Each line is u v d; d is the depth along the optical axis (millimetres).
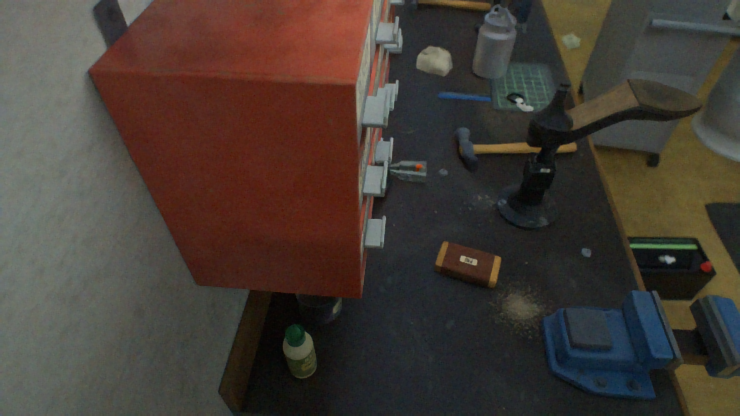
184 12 398
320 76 330
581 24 3365
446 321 793
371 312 805
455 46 1421
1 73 269
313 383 722
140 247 428
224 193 422
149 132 376
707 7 1789
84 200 347
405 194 997
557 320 736
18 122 283
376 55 538
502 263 874
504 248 897
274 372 734
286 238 463
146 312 446
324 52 352
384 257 884
